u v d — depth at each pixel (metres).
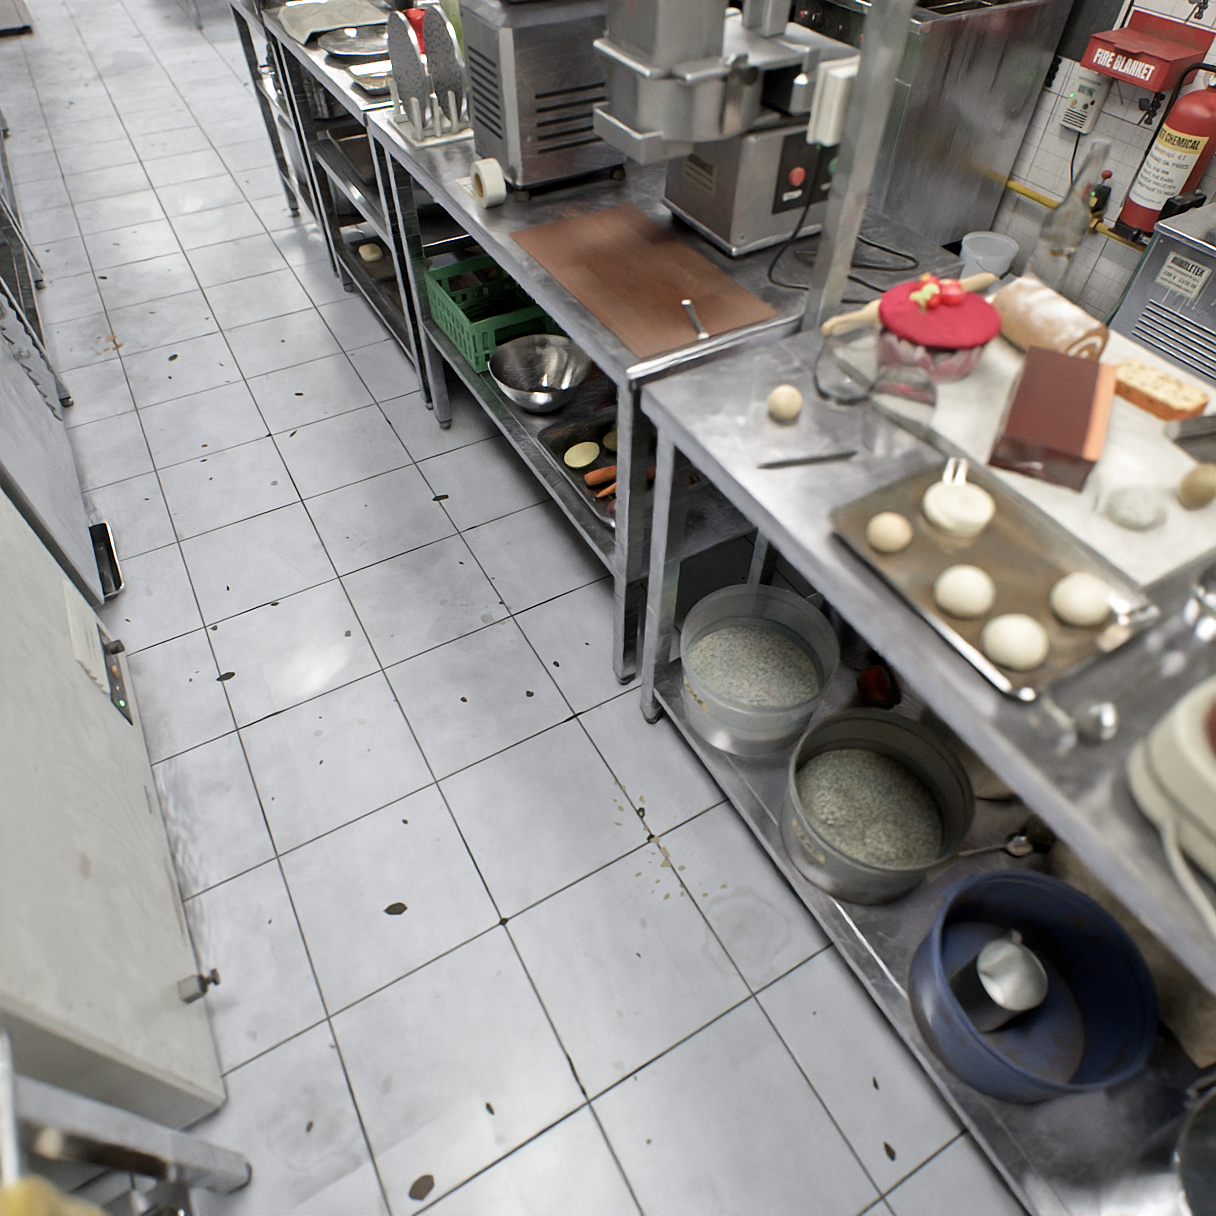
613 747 1.728
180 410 2.489
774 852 1.412
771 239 1.361
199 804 1.638
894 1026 1.379
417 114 1.639
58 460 1.952
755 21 1.230
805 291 1.304
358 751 1.719
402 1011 1.390
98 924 1.080
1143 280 2.076
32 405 1.930
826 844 1.242
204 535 2.137
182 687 1.823
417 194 2.126
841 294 1.215
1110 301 2.779
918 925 1.331
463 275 2.703
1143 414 1.055
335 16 2.150
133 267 3.066
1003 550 0.923
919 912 1.345
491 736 1.744
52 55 4.671
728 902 1.514
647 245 1.397
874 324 1.209
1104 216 2.691
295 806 1.636
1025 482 0.966
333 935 1.472
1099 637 0.842
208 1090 1.213
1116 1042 1.130
